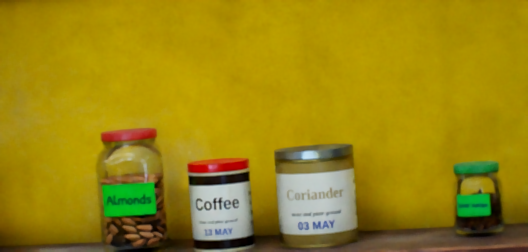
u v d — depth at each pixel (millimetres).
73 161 2237
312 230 2006
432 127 2120
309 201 2004
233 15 2169
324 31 2143
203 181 2029
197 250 2050
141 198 2070
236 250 2033
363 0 2128
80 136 2232
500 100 2097
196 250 2053
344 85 2142
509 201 2105
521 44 2085
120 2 2203
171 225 2212
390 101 2130
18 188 2259
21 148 2253
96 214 2235
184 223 2207
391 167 2137
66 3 2221
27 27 2237
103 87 2218
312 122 2156
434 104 2117
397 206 2139
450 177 2120
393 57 2125
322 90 2150
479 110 2104
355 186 2053
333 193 2007
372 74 2133
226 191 2026
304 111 2157
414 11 2114
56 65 2232
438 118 2117
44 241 2256
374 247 1972
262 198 2180
